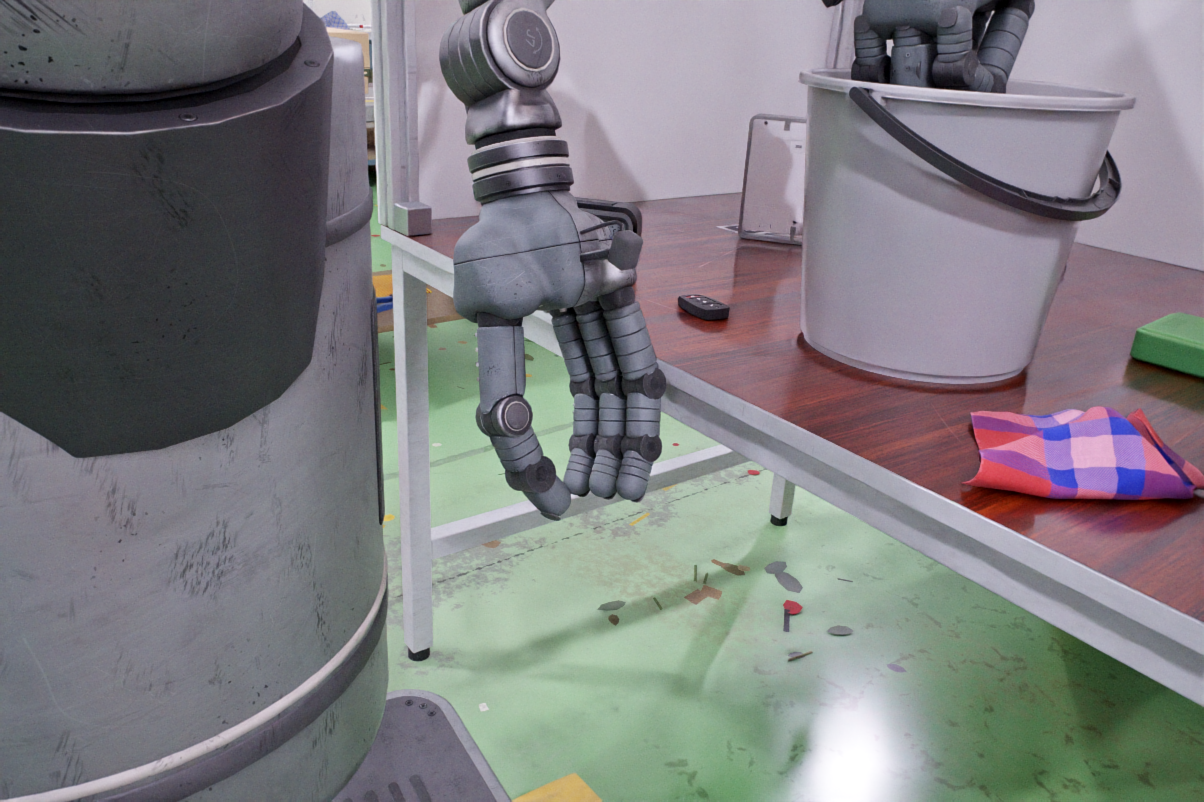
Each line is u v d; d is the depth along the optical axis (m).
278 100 0.341
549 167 0.760
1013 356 0.841
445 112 1.294
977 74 0.755
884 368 0.849
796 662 1.592
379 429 0.555
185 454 0.407
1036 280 0.807
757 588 1.790
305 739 0.513
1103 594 0.561
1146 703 1.544
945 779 1.364
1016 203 0.738
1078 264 1.297
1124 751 1.438
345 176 0.460
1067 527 0.609
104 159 0.305
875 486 0.684
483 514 1.554
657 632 1.648
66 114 0.302
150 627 0.421
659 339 0.908
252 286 0.376
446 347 2.919
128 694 0.426
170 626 0.427
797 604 1.743
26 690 0.404
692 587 1.782
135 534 0.403
